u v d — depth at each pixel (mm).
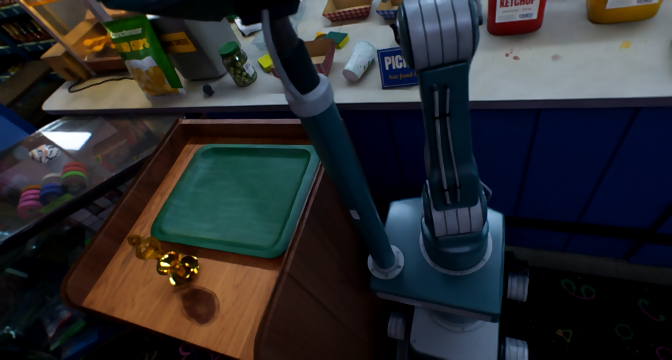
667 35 806
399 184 1342
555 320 1366
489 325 1023
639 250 1242
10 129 2647
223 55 1110
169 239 827
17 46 3910
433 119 496
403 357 1149
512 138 982
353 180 539
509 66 895
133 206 929
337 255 868
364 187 573
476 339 1012
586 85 788
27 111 3752
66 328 1774
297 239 680
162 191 981
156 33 1173
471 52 433
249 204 842
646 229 1147
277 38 356
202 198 903
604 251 1329
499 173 1123
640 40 820
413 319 1095
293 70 382
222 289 732
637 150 895
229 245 767
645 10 833
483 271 763
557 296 1413
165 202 911
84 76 1633
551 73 839
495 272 755
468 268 777
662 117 799
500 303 718
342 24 1268
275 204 819
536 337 1351
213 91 1229
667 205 1030
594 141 909
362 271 1067
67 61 1564
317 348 786
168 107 1276
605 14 865
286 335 651
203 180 944
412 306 1556
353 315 1011
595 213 1154
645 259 1278
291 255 662
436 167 561
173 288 770
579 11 943
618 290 1365
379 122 1084
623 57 805
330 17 1275
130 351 1828
